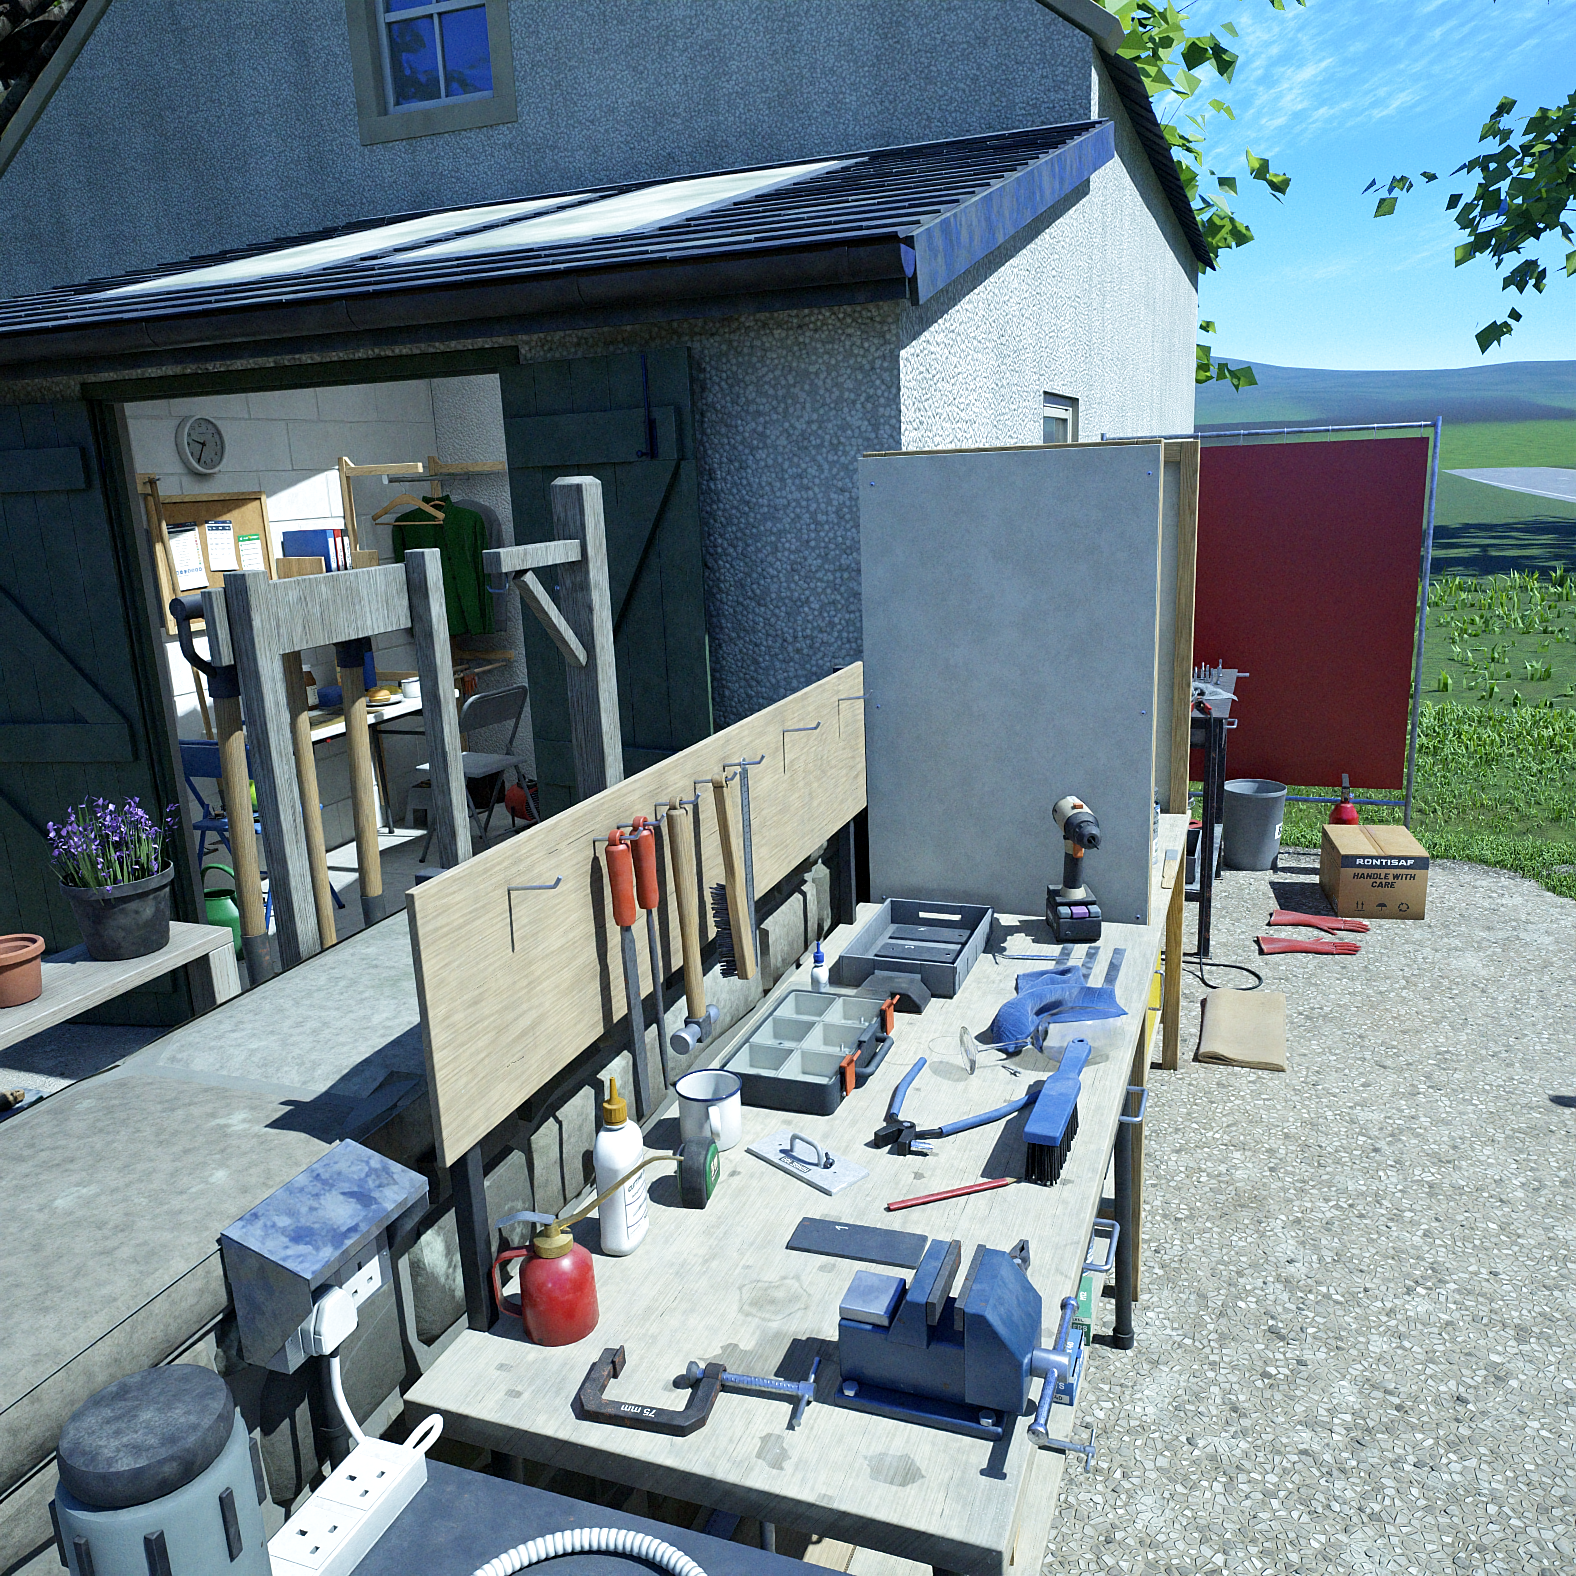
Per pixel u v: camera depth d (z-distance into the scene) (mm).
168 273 4799
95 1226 1136
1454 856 5448
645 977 1621
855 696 2384
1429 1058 3685
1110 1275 2778
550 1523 1093
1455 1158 3168
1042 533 2366
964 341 3524
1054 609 2392
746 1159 1656
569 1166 1702
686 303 2859
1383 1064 3662
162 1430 580
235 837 1845
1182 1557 2063
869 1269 1418
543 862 1378
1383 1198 3015
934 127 5689
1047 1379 1157
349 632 1898
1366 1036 3838
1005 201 3458
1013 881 2551
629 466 3120
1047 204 4044
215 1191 1184
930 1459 1145
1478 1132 3282
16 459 3827
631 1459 1166
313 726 5454
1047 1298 1356
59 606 3952
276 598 1756
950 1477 1123
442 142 6525
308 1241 1129
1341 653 5333
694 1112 1661
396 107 6640
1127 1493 2195
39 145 7402
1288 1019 3975
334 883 5775
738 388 3095
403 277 3230
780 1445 1169
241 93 6860
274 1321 1118
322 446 6131
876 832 2629
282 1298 1107
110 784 4078
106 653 3963
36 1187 1206
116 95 7137
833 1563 1769
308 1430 1244
